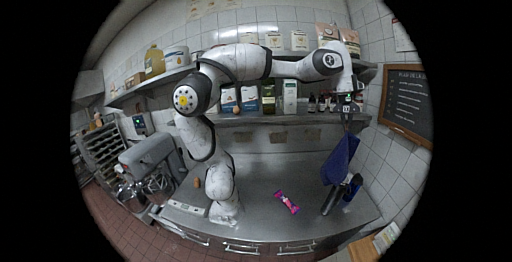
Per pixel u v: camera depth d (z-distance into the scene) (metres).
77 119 1.081
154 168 0.771
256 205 0.624
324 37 0.498
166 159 0.956
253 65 0.263
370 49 0.434
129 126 1.156
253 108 0.749
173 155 1.006
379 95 0.463
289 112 0.629
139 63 0.809
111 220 0.710
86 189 0.904
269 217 0.538
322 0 0.477
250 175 0.887
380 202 0.381
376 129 0.517
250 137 0.977
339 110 0.340
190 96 0.232
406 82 0.239
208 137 0.370
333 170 0.369
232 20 0.642
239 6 0.589
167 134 0.946
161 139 0.861
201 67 0.267
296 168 0.905
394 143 0.361
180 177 1.067
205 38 0.710
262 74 0.298
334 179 0.369
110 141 1.081
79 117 1.153
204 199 0.609
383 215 0.317
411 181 0.204
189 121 0.326
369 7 0.266
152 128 1.052
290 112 0.629
